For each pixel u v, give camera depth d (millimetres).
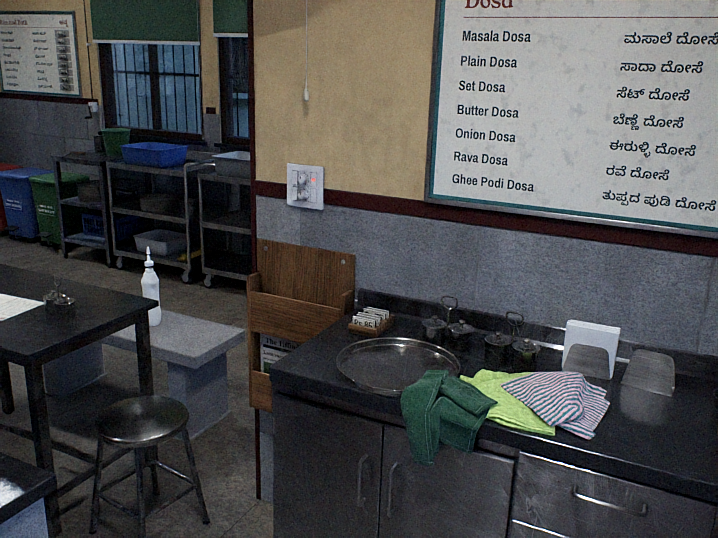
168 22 5244
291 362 1796
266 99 2198
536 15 1745
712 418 1571
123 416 2367
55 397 3405
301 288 2306
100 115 5839
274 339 2389
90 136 5956
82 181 5621
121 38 5495
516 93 1818
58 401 3378
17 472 2052
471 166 1926
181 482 2770
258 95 2208
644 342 1836
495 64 1823
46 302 2482
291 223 2272
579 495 1419
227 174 4786
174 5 5178
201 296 4886
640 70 1669
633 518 1416
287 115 2178
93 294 2717
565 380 1605
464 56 1856
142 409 2417
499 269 1980
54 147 6197
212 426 3191
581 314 1904
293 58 2116
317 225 2227
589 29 1697
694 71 1617
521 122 1831
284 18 2094
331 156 2143
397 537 1716
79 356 3481
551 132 1803
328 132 2126
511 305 1992
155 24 5305
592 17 1687
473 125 1893
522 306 1977
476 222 1970
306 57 2048
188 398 3010
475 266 2013
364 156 2091
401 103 1992
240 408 3360
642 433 1498
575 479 1453
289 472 1828
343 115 2088
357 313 2152
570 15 1709
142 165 5129
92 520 2443
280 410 1785
